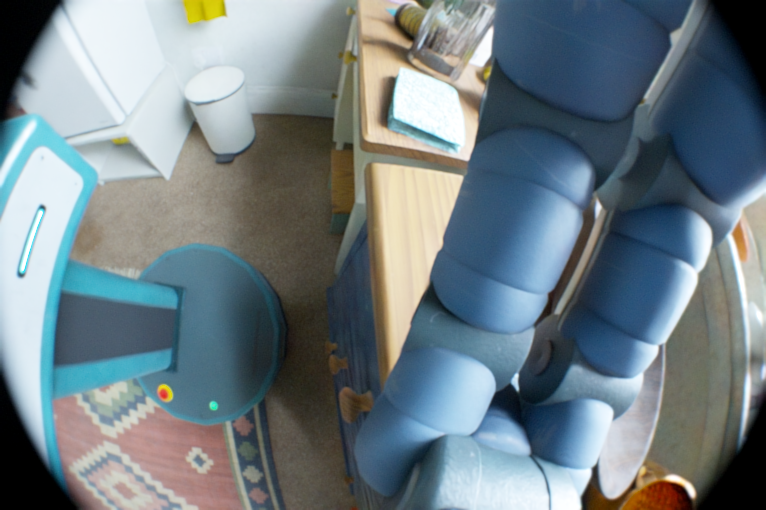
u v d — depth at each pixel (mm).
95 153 465
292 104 971
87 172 69
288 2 495
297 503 482
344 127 806
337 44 717
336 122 775
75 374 99
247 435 537
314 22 601
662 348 118
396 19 255
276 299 597
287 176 916
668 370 156
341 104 693
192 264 477
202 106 551
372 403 185
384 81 195
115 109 324
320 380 705
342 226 839
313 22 600
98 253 489
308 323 762
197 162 783
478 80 281
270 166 903
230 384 421
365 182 150
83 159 63
